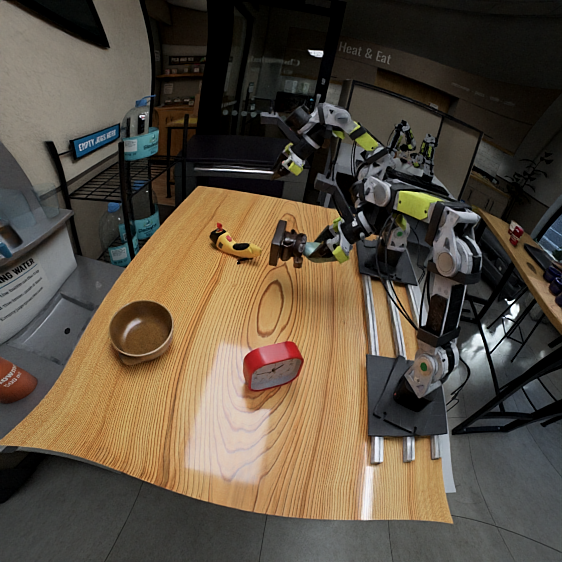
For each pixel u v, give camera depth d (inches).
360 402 22.60
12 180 24.22
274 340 26.24
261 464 17.45
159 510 33.54
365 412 21.91
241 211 42.76
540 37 88.42
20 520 31.11
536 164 113.05
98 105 32.85
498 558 35.94
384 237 35.93
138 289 27.75
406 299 33.67
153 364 21.88
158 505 34.07
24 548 29.74
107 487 34.17
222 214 41.32
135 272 29.50
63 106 27.87
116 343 20.82
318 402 22.16
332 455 18.70
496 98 94.25
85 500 32.64
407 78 104.49
